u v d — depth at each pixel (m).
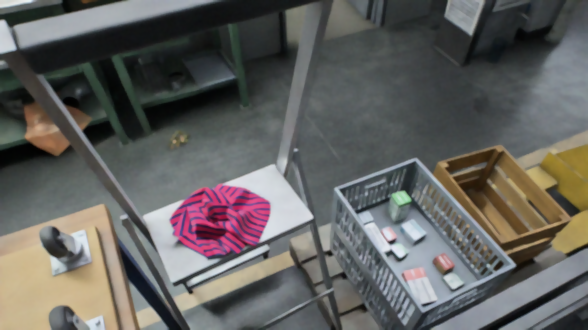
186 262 0.926
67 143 2.338
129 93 2.240
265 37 2.954
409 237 1.586
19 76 0.430
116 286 0.910
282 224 0.994
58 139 2.300
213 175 2.310
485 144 2.490
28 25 0.425
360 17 3.441
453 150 2.455
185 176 2.304
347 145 2.473
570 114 2.676
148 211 2.147
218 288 1.874
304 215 1.012
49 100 0.479
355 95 2.780
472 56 3.080
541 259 1.817
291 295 1.857
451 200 1.457
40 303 0.860
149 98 2.443
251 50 2.983
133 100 2.282
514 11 2.915
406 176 1.641
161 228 0.984
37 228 1.005
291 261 1.967
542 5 3.004
